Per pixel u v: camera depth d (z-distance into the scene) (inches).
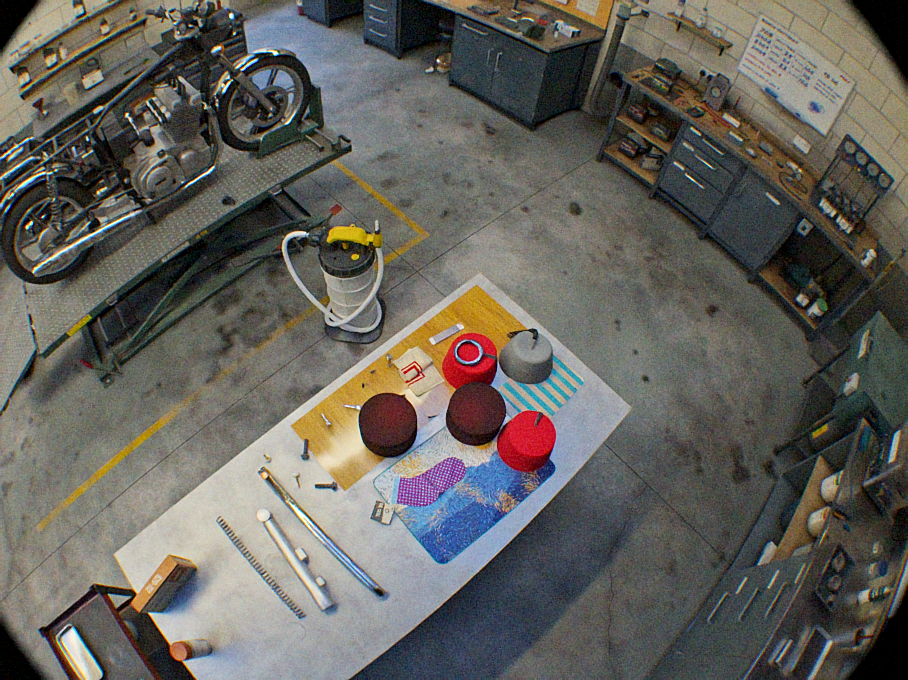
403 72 170.00
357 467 59.11
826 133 94.78
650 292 121.20
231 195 95.27
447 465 59.90
